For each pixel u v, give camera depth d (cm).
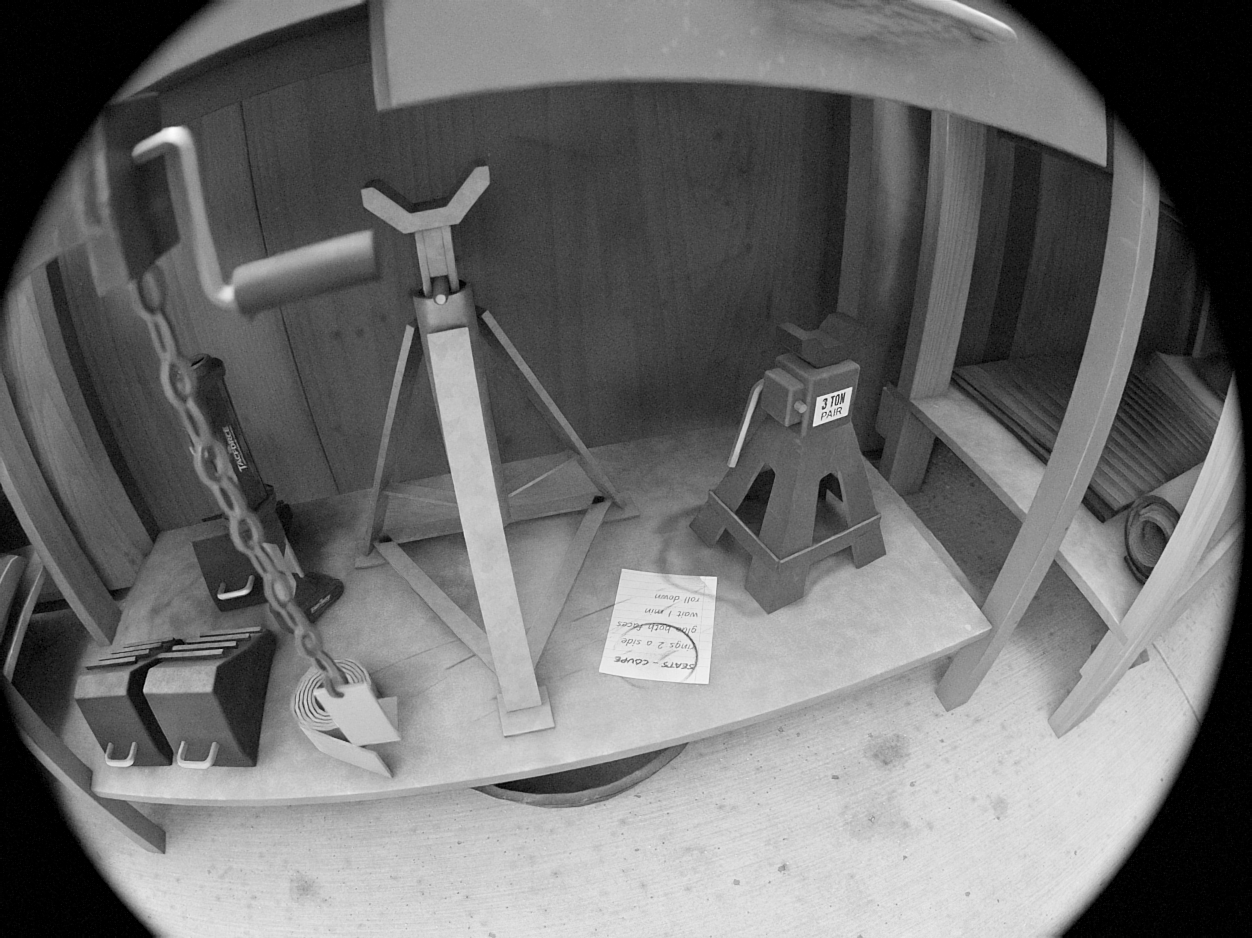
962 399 93.8
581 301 83.8
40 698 70.9
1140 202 29.0
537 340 85.9
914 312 86.8
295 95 55.7
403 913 55.0
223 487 24.3
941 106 24.7
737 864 59.7
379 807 66.2
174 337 19.0
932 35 21.8
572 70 21.4
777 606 66.8
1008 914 46.2
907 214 84.9
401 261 73.9
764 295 89.4
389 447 62.2
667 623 66.4
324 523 82.1
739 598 68.7
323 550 77.7
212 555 65.5
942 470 113.7
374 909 55.0
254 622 67.6
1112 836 48.7
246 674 55.4
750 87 68.5
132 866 51.3
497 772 53.0
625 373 92.5
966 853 55.1
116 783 46.4
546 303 82.7
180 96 45.7
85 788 43.5
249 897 53.2
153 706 46.8
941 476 112.2
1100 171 48.8
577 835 63.9
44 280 49.3
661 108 68.7
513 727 56.4
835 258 80.9
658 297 86.0
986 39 20.9
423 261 46.6
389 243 71.9
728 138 72.9
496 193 71.5
